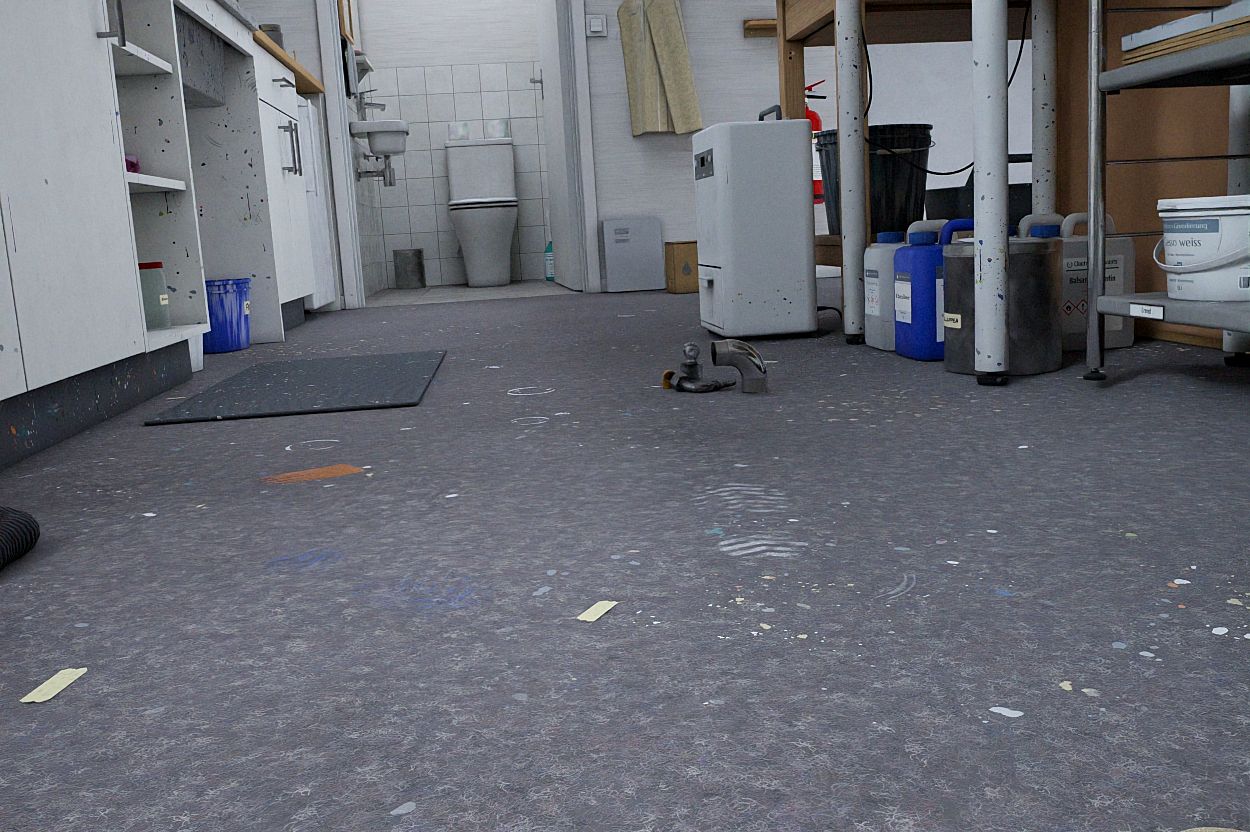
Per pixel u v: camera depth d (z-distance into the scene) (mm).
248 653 730
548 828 495
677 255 4192
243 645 746
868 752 547
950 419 1401
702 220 2551
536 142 6168
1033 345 1717
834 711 595
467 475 1239
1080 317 1943
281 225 3325
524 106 6128
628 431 1448
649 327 2909
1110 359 1844
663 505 1056
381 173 5322
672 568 861
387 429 1572
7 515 1007
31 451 1520
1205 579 763
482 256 5673
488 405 1739
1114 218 2162
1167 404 1415
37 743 609
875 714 589
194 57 2572
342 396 1873
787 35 2756
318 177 4188
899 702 601
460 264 6224
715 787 522
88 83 1710
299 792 540
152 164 2257
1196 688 594
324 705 641
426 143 6095
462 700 638
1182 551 826
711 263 2485
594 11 4446
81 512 1165
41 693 677
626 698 628
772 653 680
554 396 1793
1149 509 943
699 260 2628
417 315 3890
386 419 1660
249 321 2991
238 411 1770
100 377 1807
